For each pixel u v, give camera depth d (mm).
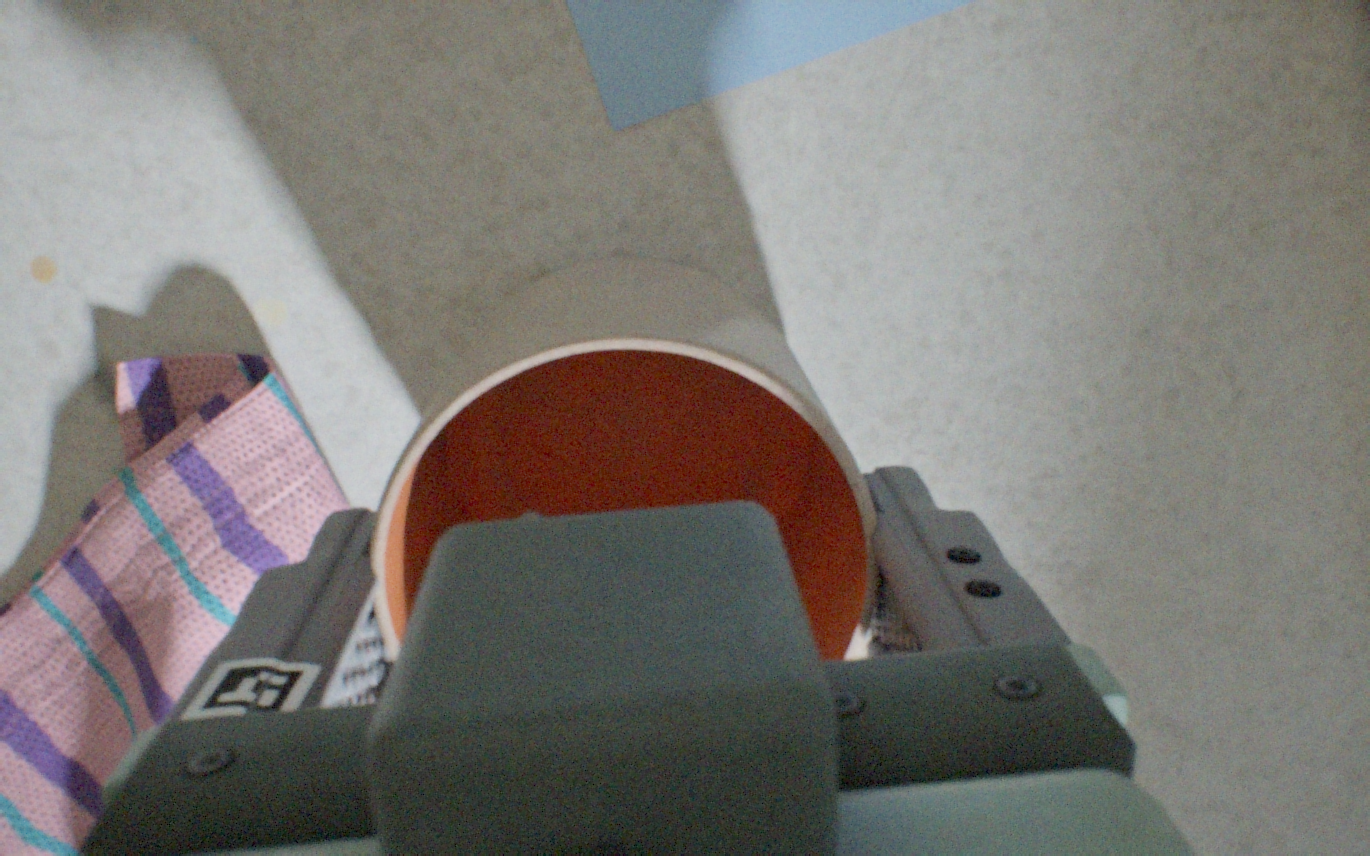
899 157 235
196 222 229
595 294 190
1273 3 231
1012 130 235
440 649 81
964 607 146
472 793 72
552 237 235
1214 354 255
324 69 221
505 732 72
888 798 95
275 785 102
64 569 243
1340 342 256
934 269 244
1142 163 240
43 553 248
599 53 224
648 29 223
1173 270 248
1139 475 263
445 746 72
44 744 251
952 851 89
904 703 110
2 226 226
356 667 164
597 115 228
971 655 117
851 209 238
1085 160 239
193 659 233
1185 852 89
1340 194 245
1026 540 266
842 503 199
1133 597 273
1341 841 302
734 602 85
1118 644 277
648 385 246
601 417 247
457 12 220
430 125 226
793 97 230
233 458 228
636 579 90
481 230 233
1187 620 276
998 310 248
